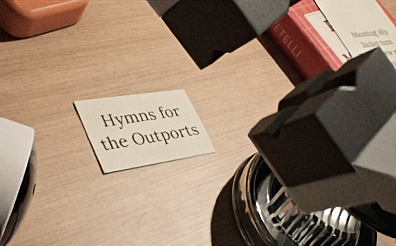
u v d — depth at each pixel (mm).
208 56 87
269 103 507
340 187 84
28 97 402
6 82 401
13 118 388
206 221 411
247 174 429
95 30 463
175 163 427
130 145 417
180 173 424
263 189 427
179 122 448
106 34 466
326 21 554
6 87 398
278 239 408
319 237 411
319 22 548
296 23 533
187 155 434
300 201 92
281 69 539
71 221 366
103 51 455
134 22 488
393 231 391
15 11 408
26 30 420
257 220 407
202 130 454
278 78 530
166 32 498
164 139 433
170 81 469
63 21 441
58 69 426
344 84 87
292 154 87
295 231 413
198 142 446
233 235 415
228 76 502
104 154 403
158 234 389
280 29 540
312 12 552
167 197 408
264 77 522
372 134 84
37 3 418
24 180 245
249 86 507
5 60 410
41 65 422
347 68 90
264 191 426
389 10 689
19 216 248
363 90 85
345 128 82
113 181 396
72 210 371
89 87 430
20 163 243
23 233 348
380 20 598
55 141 393
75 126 406
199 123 456
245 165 447
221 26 82
